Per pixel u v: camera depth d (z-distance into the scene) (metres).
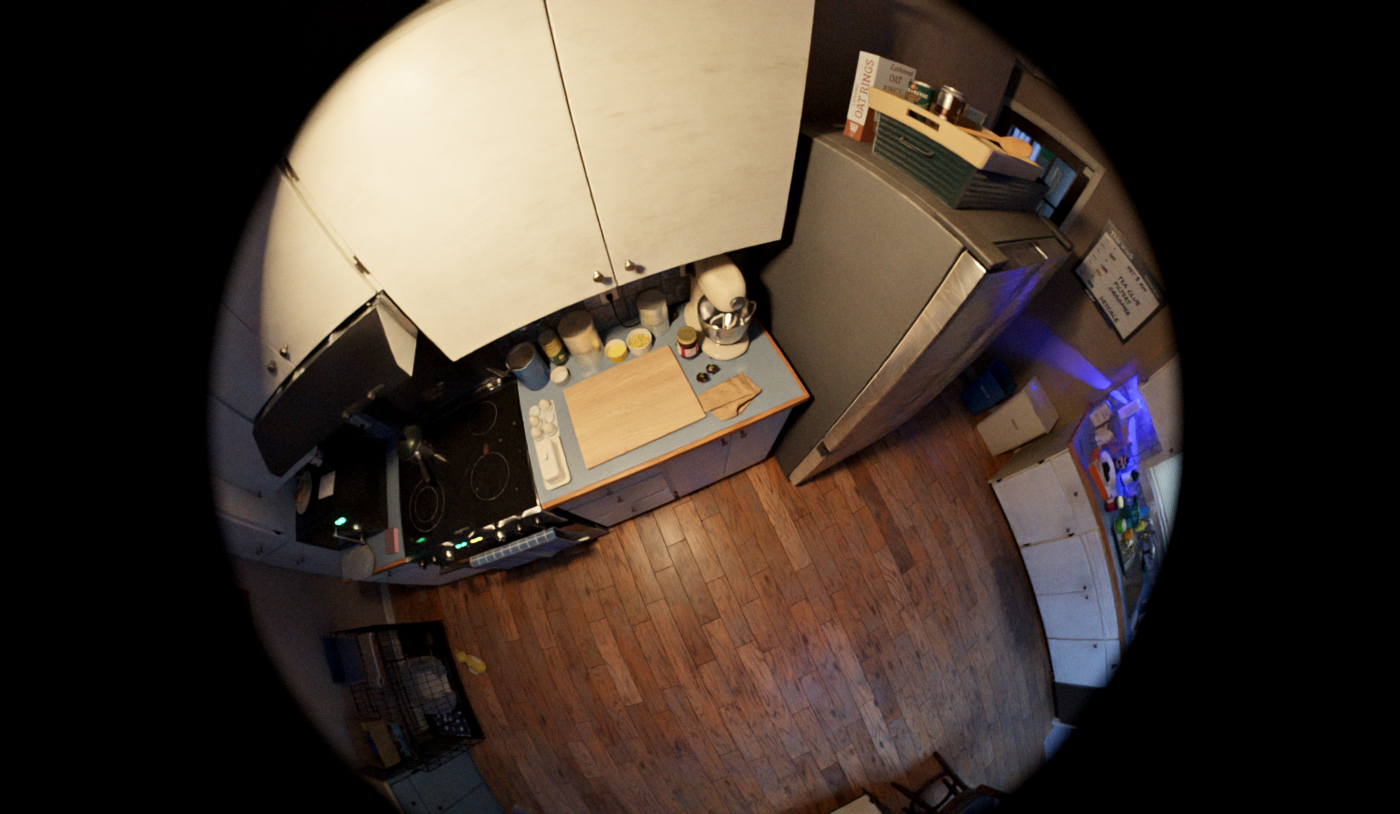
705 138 0.523
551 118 0.377
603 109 0.401
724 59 0.368
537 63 0.276
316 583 0.976
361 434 0.980
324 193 0.223
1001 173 0.366
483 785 0.956
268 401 0.388
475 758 1.127
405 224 0.389
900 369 0.735
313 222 0.242
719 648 1.564
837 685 1.407
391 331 0.494
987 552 1.627
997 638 1.339
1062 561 1.098
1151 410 0.526
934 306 0.553
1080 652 0.774
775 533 1.831
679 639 1.595
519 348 1.143
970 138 0.316
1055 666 0.977
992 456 1.921
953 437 2.011
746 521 1.870
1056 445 1.238
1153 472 0.602
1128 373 0.750
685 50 0.337
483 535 1.013
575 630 1.616
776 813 1.010
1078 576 0.947
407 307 0.530
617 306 1.258
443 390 1.151
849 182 0.601
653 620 1.645
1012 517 1.555
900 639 1.481
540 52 0.260
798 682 1.442
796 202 0.822
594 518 1.512
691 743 1.302
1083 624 0.821
